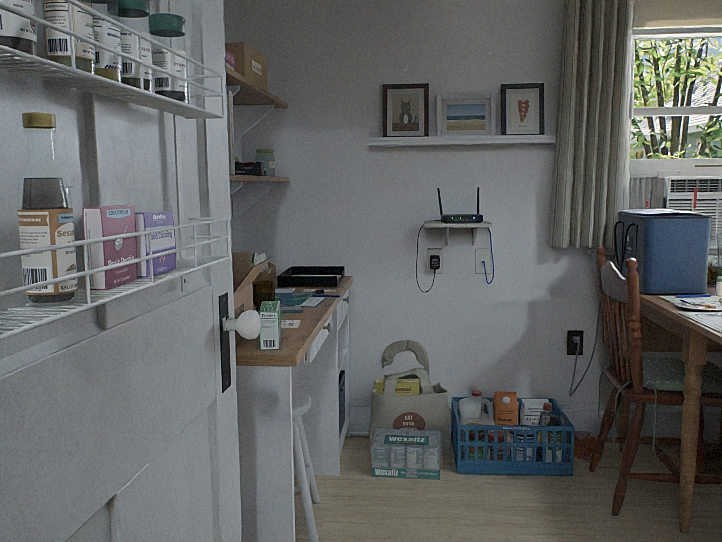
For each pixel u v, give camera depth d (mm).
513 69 2861
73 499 705
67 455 693
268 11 2918
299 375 2645
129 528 834
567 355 3004
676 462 2783
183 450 1038
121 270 718
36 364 639
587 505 2420
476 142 2803
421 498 2486
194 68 1073
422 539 2200
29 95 644
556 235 2827
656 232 2418
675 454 2865
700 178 2767
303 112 2963
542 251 2953
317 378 2640
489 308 3007
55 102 688
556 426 2638
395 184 2969
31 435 632
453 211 2963
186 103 838
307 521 2150
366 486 2589
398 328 3055
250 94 2467
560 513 2364
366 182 2979
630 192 2926
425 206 2971
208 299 1112
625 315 2289
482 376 3051
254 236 3056
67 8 607
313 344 2009
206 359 1104
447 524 2295
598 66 2667
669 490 2532
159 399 920
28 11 538
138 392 856
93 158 749
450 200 2958
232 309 1238
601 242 2802
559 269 2957
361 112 2941
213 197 1131
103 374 766
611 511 2375
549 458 2696
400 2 2865
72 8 609
